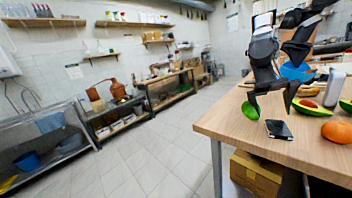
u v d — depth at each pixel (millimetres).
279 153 262
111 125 2100
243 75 3989
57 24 1632
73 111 1495
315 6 354
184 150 1417
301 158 234
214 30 4572
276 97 521
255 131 349
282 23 440
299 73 388
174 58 3542
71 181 1306
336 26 2402
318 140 262
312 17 375
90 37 2004
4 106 1409
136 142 1805
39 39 1567
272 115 402
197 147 1415
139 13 2402
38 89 1625
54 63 1716
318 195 527
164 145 1593
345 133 221
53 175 1460
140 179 1160
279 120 340
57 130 1835
